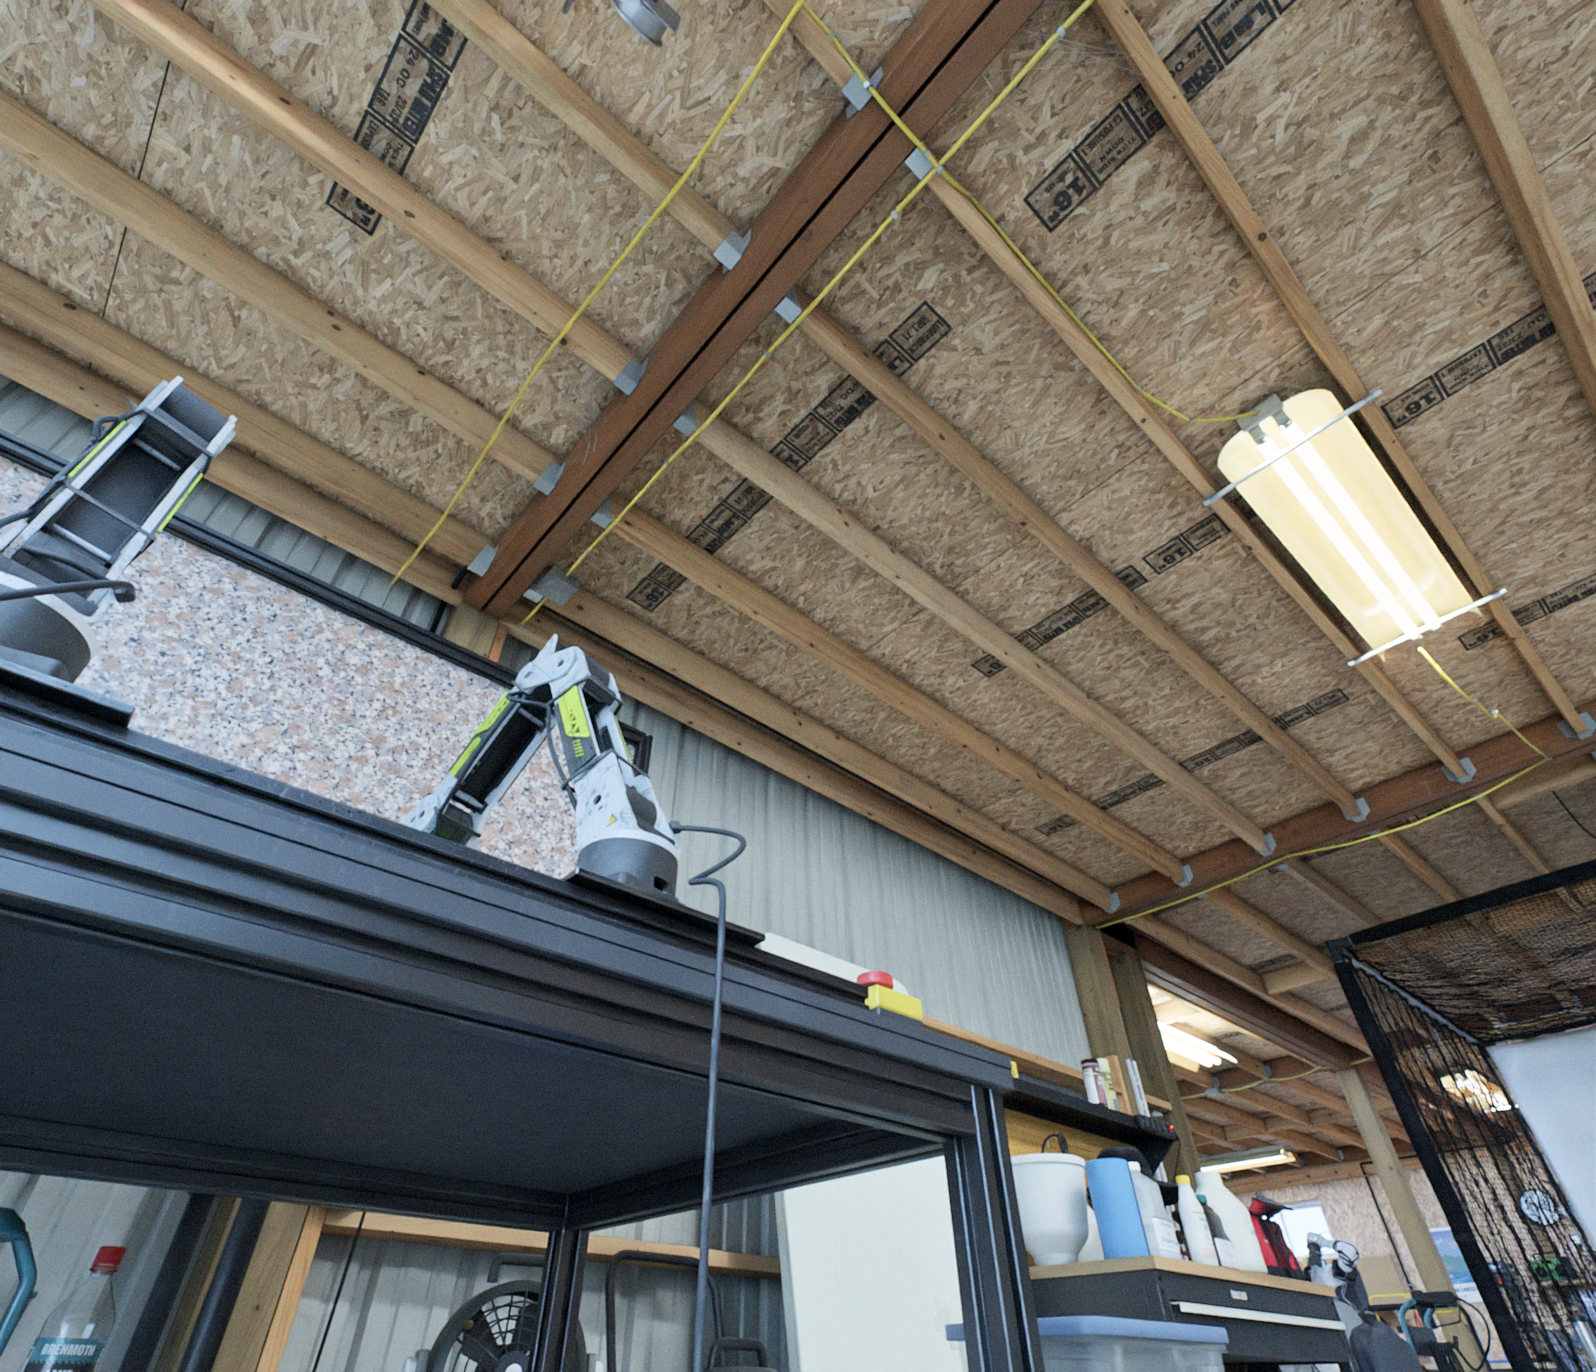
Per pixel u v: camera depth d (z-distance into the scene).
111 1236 1.581
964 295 2.118
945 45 1.614
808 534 2.708
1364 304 2.129
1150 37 1.715
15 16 1.699
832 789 3.630
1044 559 2.782
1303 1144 8.610
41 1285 1.492
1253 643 3.085
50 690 0.462
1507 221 1.978
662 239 2.020
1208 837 4.151
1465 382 2.291
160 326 2.192
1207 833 4.122
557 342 2.057
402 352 2.243
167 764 0.495
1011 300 2.127
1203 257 2.044
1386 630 2.926
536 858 1.596
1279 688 3.279
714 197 1.949
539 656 1.057
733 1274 2.342
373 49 1.738
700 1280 0.474
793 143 1.864
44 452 1.348
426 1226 1.811
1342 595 2.775
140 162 1.900
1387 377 2.281
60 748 0.449
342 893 0.512
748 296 1.994
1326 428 2.226
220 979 0.620
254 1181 1.036
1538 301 2.121
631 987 0.616
